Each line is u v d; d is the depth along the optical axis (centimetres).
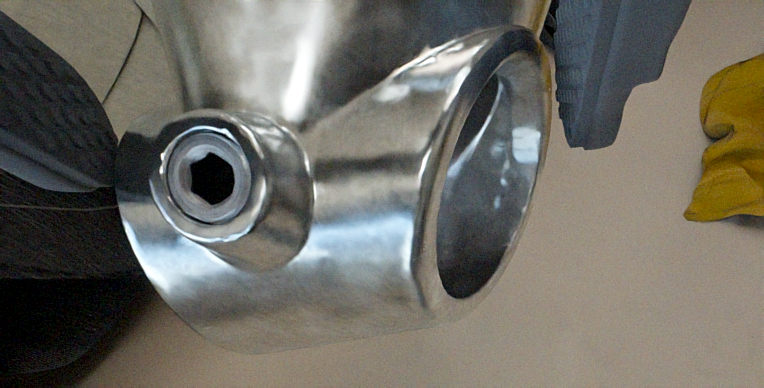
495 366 31.9
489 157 18.7
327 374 32.5
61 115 14.2
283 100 14.2
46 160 13.7
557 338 32.1
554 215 34.0
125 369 33.4
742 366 30.9
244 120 13.5
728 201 32.6
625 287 32.6
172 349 33.5
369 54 14.1
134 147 15.2
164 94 27.9
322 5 13.9
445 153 13.8
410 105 13.8
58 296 32.0
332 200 14.1
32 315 31.9
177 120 13.6
